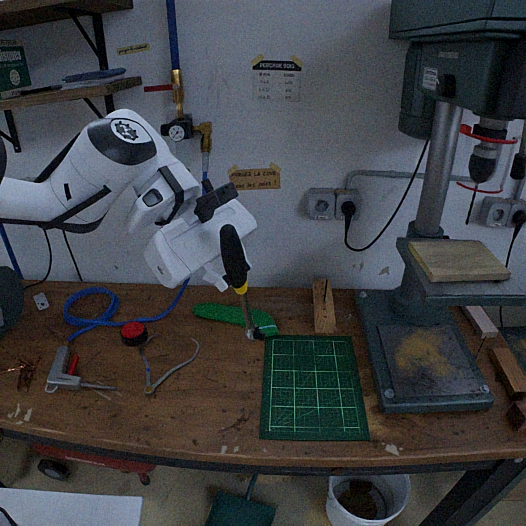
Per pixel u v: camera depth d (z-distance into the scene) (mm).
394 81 797
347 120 866
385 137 878
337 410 708
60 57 826
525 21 353
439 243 672
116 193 479
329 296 978
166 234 485
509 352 770
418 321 874
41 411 715
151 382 793
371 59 776
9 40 717
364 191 966
